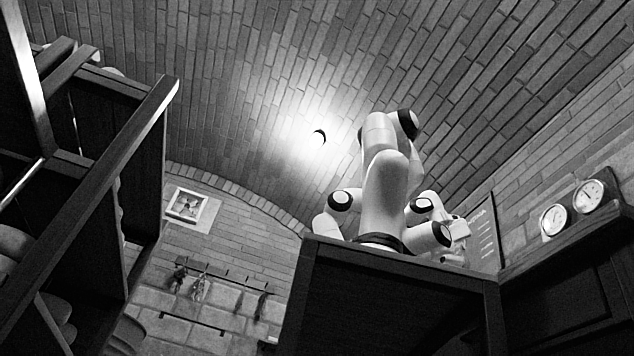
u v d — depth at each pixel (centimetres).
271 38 278.9
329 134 316.3
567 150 189.6
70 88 123.5
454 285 73.3
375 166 104.1
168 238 352.2
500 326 69.2
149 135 142.7
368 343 109.1
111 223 125.2
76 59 125.9
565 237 83.3
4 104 82.2
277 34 275.4
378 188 103.2
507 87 218.3
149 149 148.5
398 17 235.8
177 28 285.9
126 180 166.4
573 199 169.6
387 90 266.8
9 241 95.4
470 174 255.6
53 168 101.5
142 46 297.5
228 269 341.1
